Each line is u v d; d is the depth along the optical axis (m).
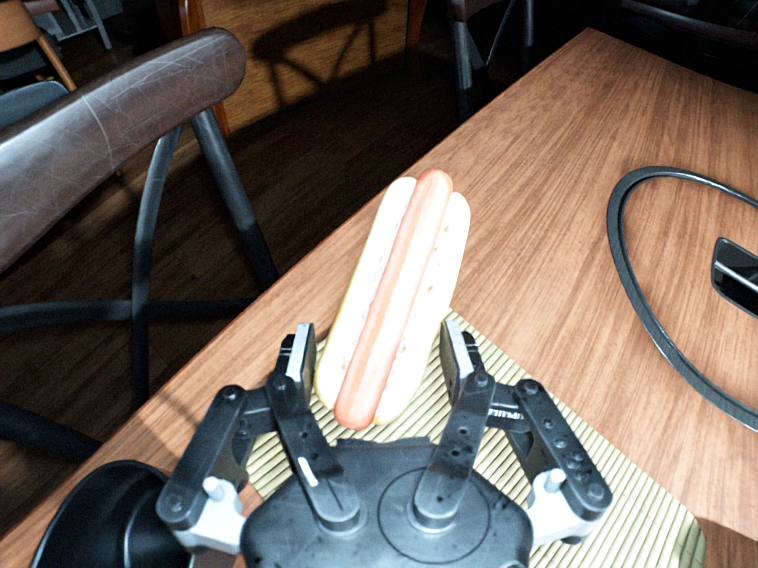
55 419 0.891
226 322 1.131
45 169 0.256
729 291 0.387
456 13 0.523
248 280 1.226
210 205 1.431
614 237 0.384
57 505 0.213
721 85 0.709
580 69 0.657
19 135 0.229
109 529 0.189
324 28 1.533
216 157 0.416
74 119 0.263
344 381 0.166
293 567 0.079
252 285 1.215
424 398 0.277
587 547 0.206
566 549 0.206
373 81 2.035
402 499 0.099
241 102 1.540
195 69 0.338
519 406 0.132
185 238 1.328
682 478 0.233
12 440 0.269
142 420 0.258
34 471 0.804
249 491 0.235
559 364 0.297
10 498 0.766
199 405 0.271
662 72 0.714
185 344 1.078
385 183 1.515
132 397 0.962
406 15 1.741
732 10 1.226
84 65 2.463
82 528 0.169
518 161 0.456
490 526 0.089
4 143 0.223
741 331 0.313
